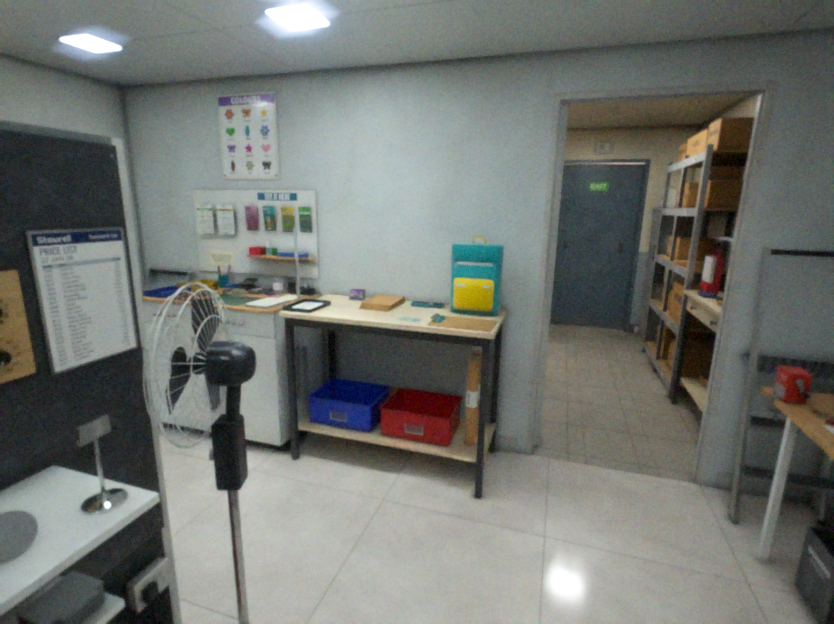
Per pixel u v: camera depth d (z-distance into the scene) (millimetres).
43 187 917
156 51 2356
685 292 3308
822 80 1948
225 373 1059
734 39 2011
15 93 2507
